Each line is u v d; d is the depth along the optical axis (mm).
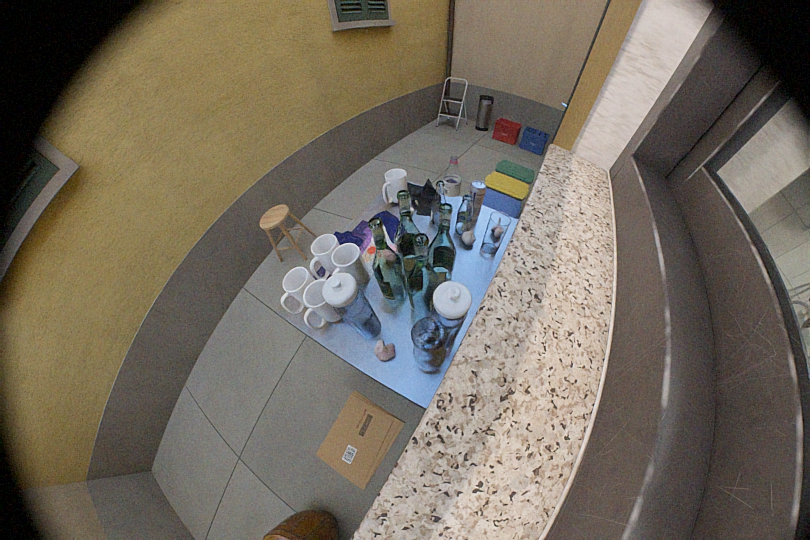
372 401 1312
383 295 563
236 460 1133
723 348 64
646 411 69
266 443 1194
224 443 1168
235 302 1571
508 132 2301
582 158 213
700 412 58
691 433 55
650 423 64
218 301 1427
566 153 213
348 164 1994
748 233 51
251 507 1022
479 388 114
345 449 1186
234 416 1244
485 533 87
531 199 168
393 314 585
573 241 151
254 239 1510
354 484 1133
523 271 139
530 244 148
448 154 2279
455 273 629
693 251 95
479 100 2188
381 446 1204
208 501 990
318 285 507
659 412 62
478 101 2434
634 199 132
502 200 1325
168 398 1155
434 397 113
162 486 959
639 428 69
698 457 51
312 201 1884
